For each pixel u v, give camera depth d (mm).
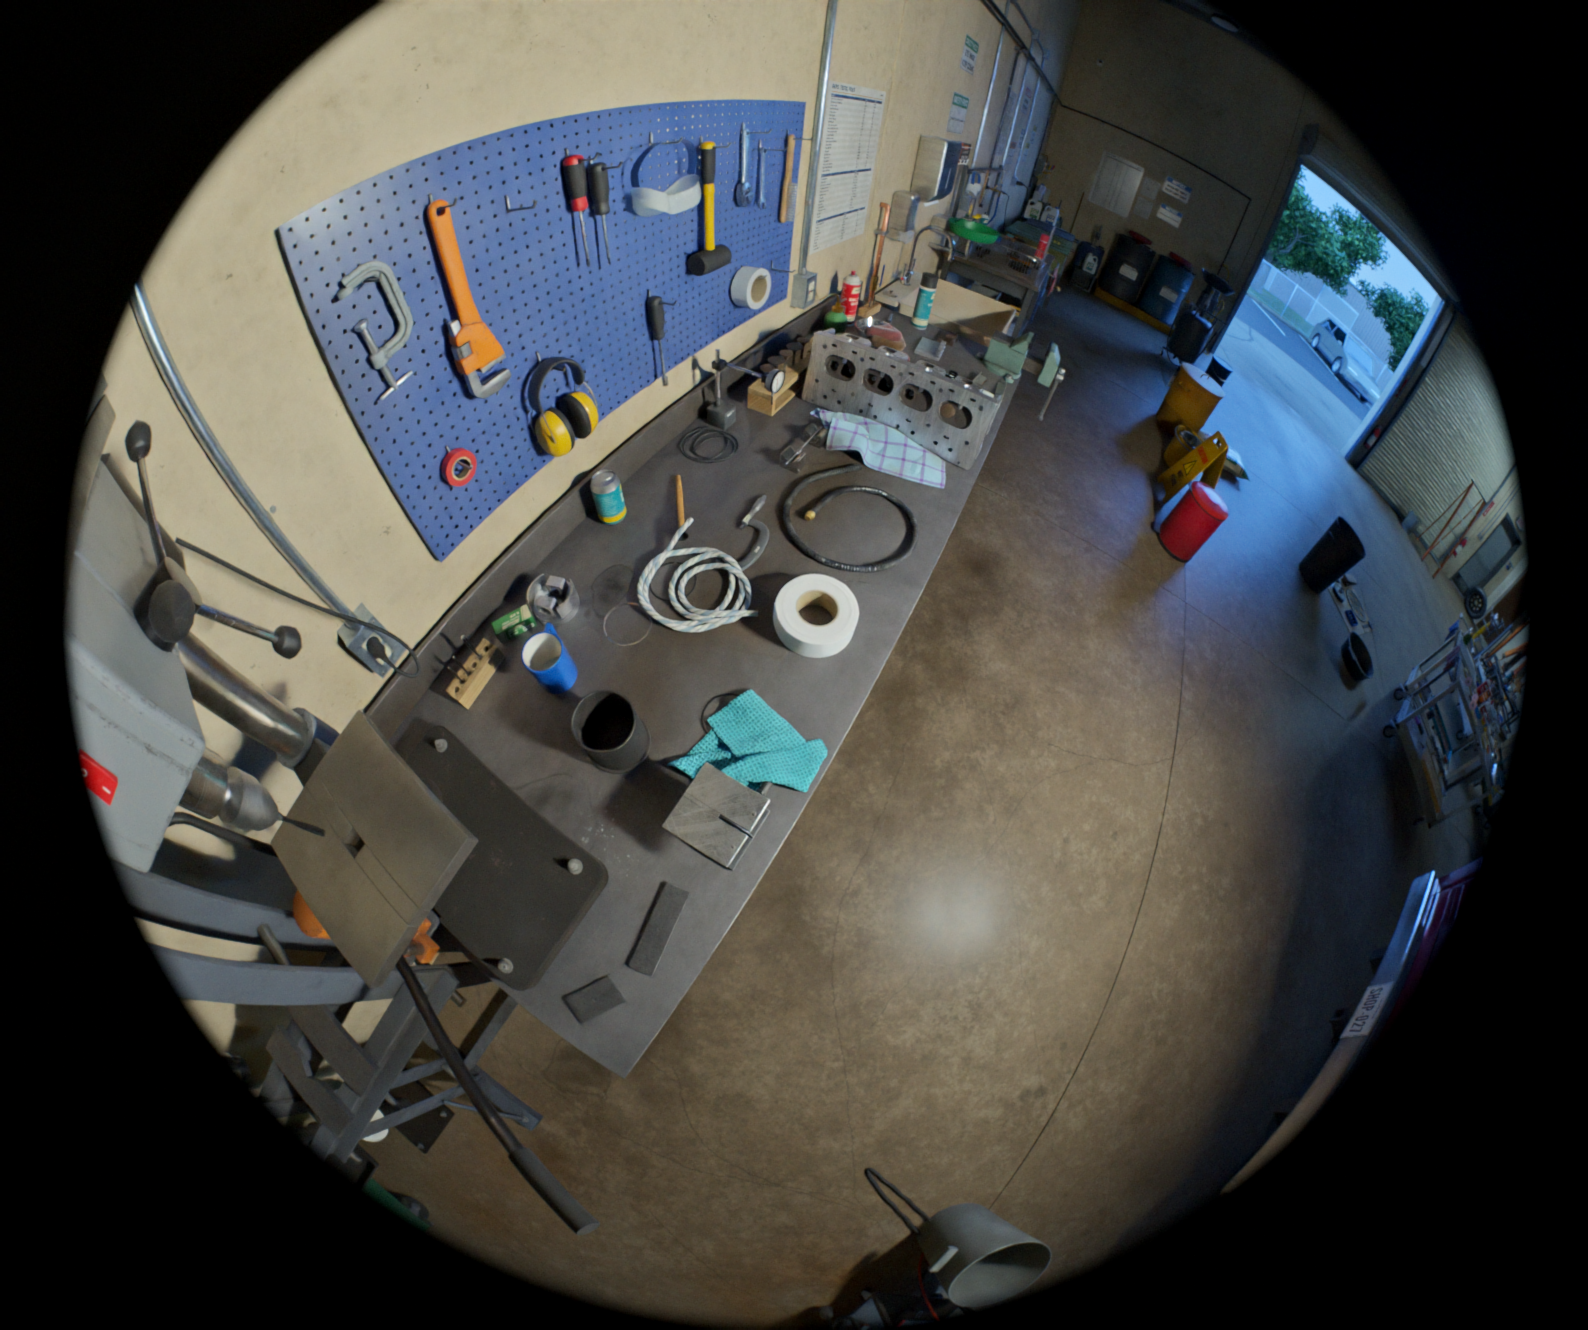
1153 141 3481
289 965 293
